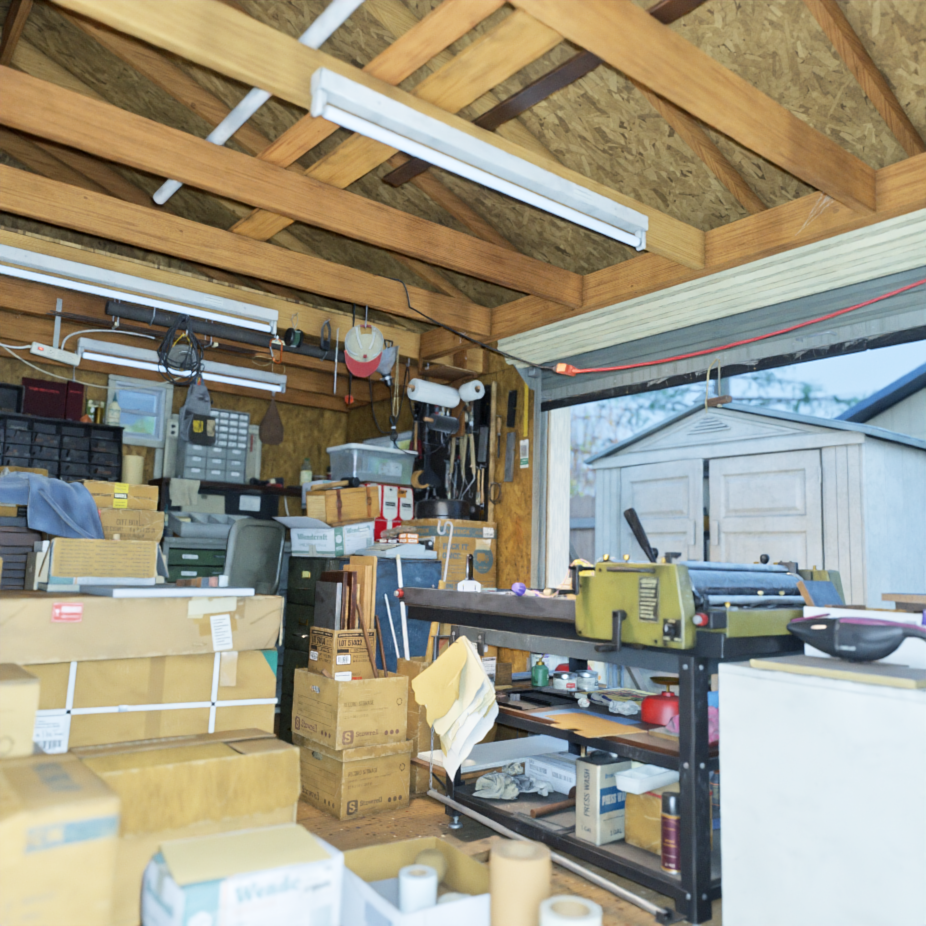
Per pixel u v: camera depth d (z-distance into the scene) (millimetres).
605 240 3843
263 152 2512
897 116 2720
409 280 4730
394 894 1940
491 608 2923
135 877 1830
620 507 5601
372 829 2976
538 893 1610
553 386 4195
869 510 4312
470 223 3935
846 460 4372
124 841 1823
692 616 2218
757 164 3150
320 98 1930
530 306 3700
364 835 2910
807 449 4578
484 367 4678
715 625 2205
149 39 1756
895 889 1782
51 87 2173
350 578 3380
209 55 1808
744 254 2833
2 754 1640
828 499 4428
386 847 2052
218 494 5277
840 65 2678
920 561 4646
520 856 1703
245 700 2500
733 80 2026
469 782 3648
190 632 2353
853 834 1860
